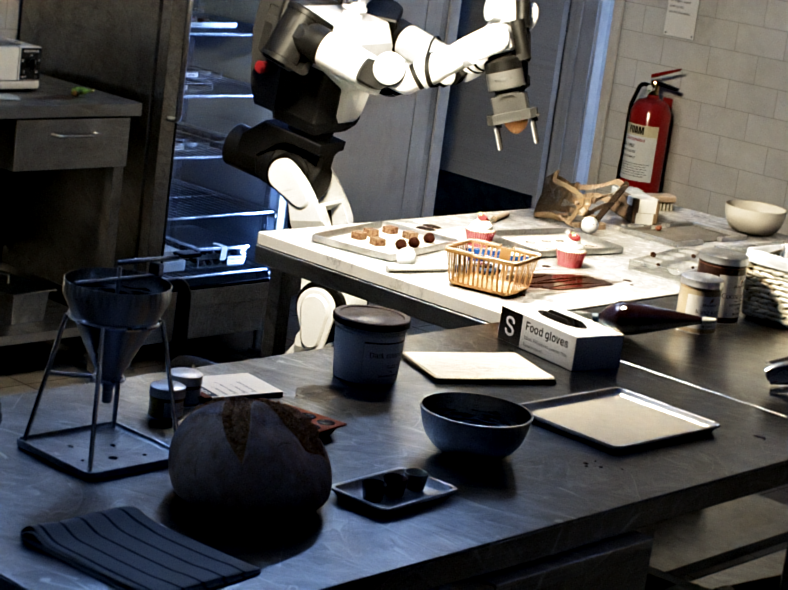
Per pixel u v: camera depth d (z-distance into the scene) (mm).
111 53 6166
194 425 2607
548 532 2718
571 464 3000
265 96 4957
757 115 6823
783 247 4225
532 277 4253
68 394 3019
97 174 6263
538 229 4722
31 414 2743
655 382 3536
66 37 6310
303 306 4985
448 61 4594
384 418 3108
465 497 2787
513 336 3664
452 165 9426
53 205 6430
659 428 3238
